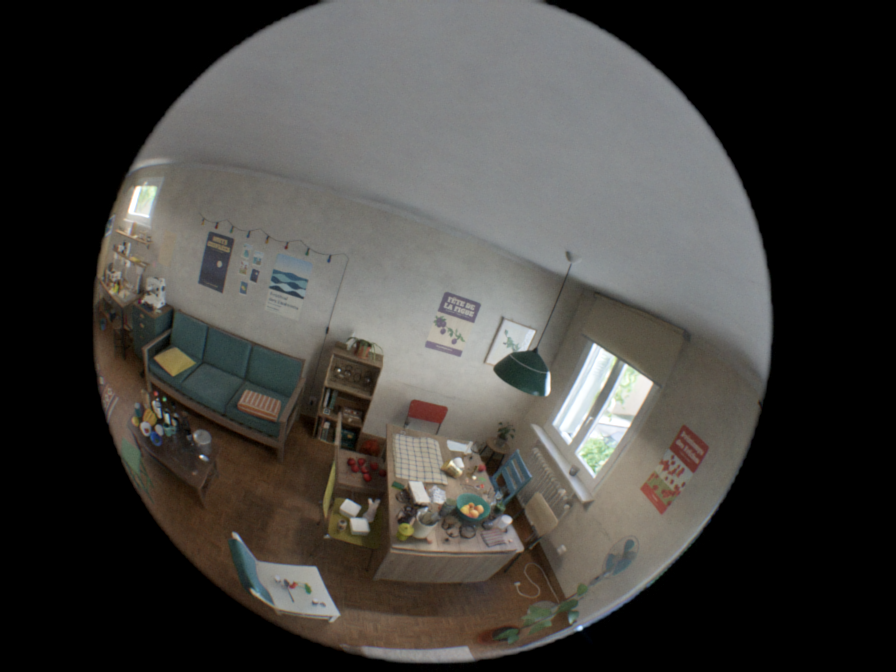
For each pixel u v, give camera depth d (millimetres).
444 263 2948
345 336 3024
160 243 2340
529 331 3272
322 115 592
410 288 2975
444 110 436
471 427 3545
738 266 297
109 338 1846
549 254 1876
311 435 3027
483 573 1542
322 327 2965
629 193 430
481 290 3074
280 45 205
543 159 495
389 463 2078
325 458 2785
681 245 478
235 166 2285
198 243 2481
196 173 2214
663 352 1826
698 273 543
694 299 795
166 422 1481
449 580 1516
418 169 971
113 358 1724
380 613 1235
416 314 3057
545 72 219
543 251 1867
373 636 921
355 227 2735
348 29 194
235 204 2455
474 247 2940
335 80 375
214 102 412
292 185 2516
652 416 1816
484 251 2963
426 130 566
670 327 1775
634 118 210
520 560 2125
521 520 2749
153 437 1278
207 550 965
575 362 3039
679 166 232
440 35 202
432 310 3067
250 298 2766
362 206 2686
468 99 366
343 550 1785
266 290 2772
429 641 970
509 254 2996
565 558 1893
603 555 1515
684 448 1356
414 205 2126
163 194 2145
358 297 2931
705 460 1075
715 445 1034
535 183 661
